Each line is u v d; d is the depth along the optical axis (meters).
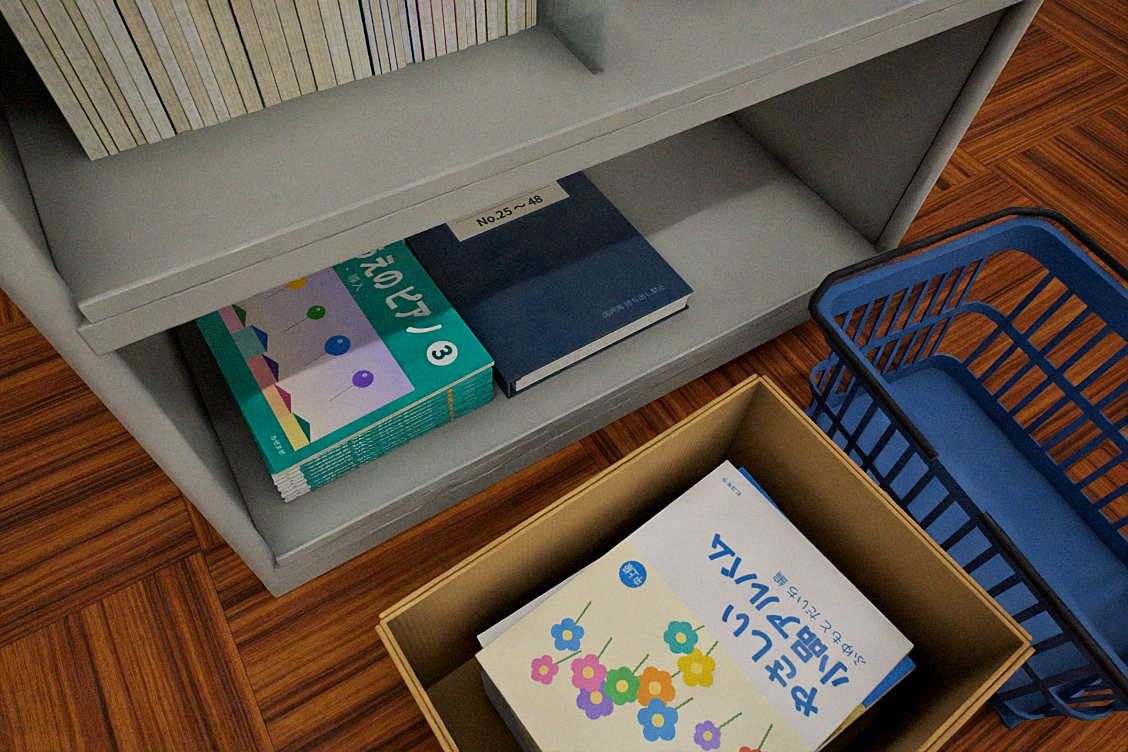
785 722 0.603
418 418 0.735
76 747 0.731
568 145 0.472
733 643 0.636
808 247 0.935
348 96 0.493
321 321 0.756
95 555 0.839
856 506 0.665
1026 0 0.662
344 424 0.691
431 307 0.772
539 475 0.919
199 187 0.439
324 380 0.717
